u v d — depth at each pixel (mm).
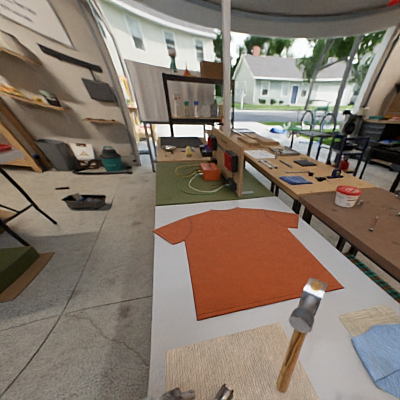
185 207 1231
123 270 1897
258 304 672
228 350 553
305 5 3747
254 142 2245
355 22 4183
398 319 658
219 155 1756
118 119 3963
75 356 1313
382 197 1199
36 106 3713
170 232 999
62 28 3437
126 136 4132
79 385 1207
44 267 1909
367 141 3817
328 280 775
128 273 1869
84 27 3459
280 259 862
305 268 823
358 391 502
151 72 3357
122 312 1545
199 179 1636
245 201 1334
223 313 640
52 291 1696
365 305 695
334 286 751
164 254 870
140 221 2606
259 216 1165
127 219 2634
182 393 362
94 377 1225
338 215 1000
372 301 710
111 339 1383
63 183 3486
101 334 1410
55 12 3402
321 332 609
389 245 810
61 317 1515
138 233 2388
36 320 1511
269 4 3609
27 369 1296
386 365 544
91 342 1370
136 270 1902
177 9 3482
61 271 1870
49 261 1972
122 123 4008
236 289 721
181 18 3553
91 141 4040
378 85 4984
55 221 2485
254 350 556
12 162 3670
